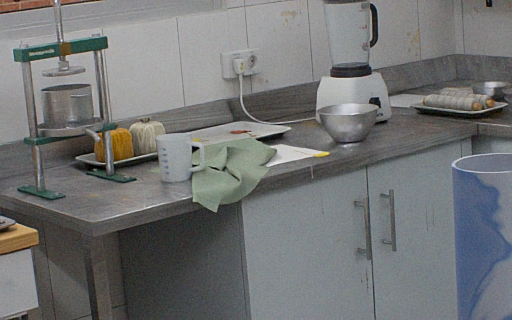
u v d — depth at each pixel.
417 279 3.113
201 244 2.852
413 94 3.728
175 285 2.988
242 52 3.342
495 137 3.152
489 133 3.134
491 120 3.172
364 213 2.899
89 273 2.484
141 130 3.008
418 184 3.070
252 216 2.713
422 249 3.112
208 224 2.810
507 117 3.198
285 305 2.814
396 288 3.063
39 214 2.595
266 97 3.448
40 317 2.375
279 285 2.793
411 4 3.827
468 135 3.141
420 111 3.382
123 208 2.498
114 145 2.940
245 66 3.332
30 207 2.625
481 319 0.948
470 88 3.757
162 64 3.217
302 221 2.817
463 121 3.190
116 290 3.206
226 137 3.213
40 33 2.988
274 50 3.471
